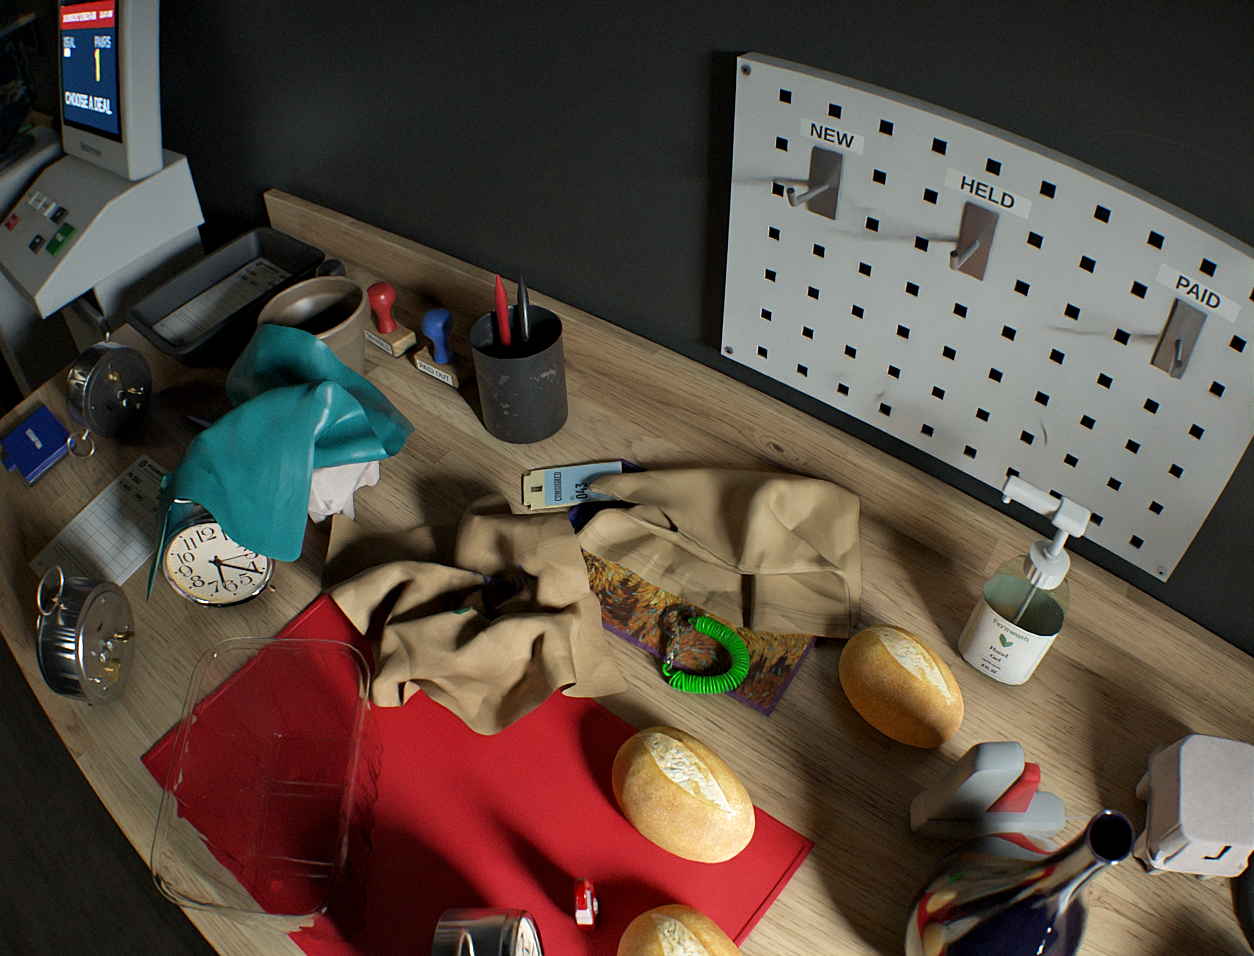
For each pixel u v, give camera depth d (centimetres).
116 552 69.7
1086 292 47.3
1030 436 59.3
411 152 84.8
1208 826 43.1
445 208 87.4
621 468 74.9
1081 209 44.0
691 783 50.5
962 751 56.5
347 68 82.0
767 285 64.9
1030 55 41.3
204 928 47.4
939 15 43.5
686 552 68.6
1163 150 39.2
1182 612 57.7
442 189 85.6
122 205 98.8
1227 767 45.8
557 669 54.5
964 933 38.7
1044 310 50.3
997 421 58.3
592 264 78.9
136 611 65.4
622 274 77.3
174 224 108.1
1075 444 54.7
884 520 70.7
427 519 72.2
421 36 72.3
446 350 82.4
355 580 60.3
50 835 134.6
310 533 71.3
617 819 54.1
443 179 84.5
